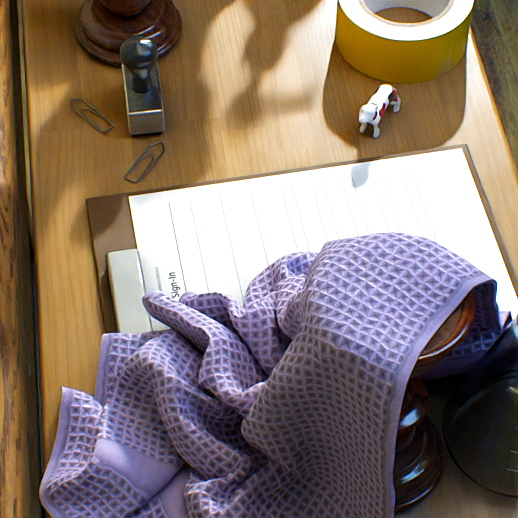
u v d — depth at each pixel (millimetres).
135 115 1200
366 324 865
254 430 941
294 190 1177
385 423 859
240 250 1139
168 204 1169
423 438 1007
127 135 1224
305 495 980
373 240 904
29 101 1250
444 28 1229
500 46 2582
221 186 1181
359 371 857
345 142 1218
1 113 1209
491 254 1135
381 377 851
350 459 923
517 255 1142
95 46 1274
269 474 967
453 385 1064
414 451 1000
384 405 855
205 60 1279
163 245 1143
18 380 1054
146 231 1152
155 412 1039
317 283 885
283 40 1294
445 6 1280
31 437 1095
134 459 998
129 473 990
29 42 1294
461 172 1188
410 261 893
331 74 1267
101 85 1261
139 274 1109
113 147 1216
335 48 1287
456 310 881
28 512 1014
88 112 1241
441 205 1167
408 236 908
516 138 2445
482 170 1197
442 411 1053
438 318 873
